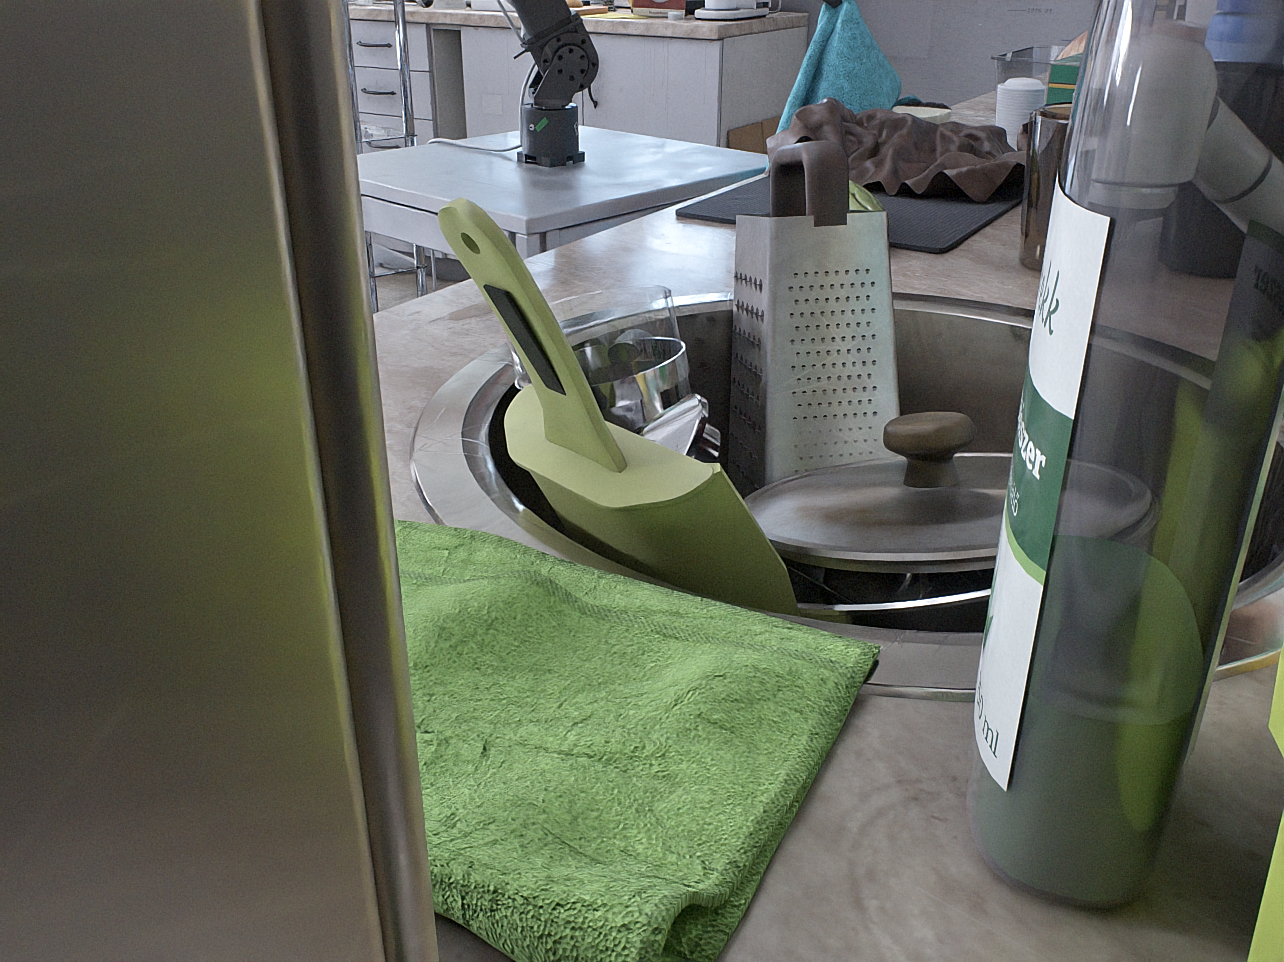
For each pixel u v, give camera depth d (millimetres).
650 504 395
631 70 3282
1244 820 297
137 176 77
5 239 70
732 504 400
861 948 259
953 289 737
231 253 85
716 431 490
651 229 880
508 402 568
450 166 1210
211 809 96
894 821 296
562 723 322
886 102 1182
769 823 285
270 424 92
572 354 390
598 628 360
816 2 3508
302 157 90
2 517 74
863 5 3437
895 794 305
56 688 81
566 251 819
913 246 824
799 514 507
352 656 111
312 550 99
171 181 79
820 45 1166
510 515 440
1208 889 275
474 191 1095
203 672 92
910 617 443
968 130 1078
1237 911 269
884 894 274
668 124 3282
